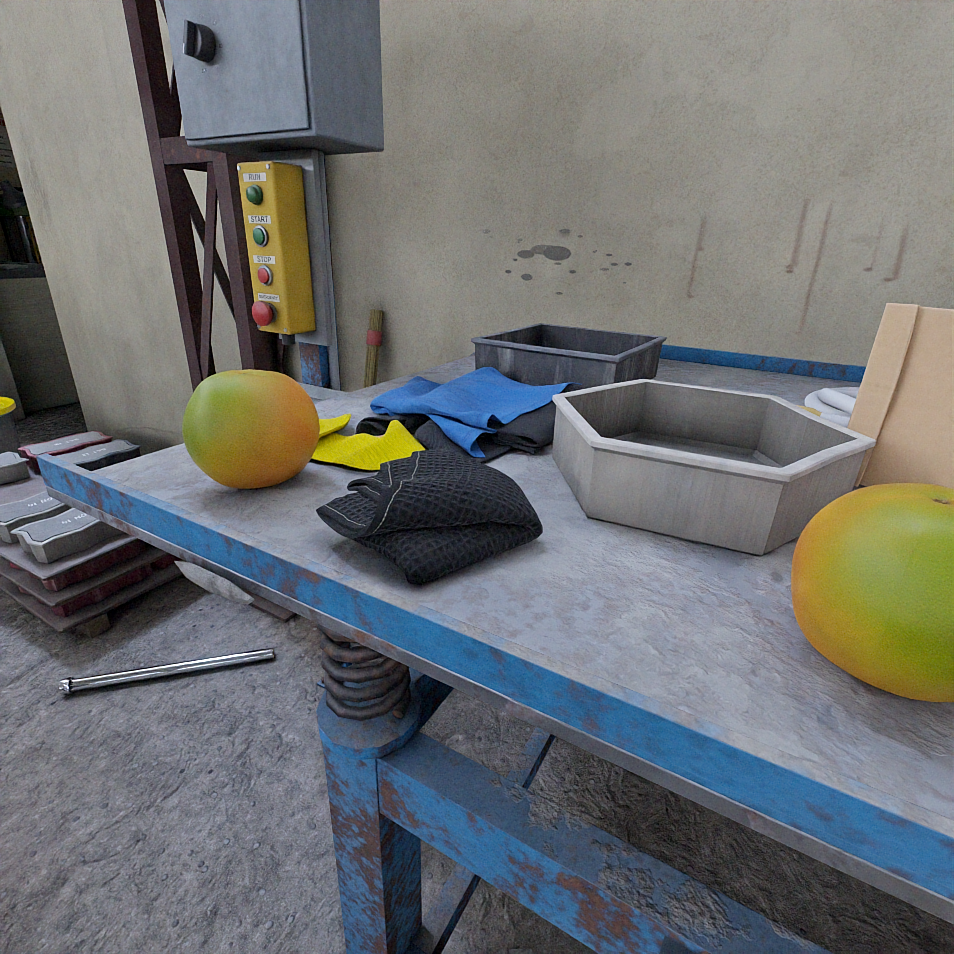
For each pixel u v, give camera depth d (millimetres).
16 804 1012
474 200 1162
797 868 944
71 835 962
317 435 447
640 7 906
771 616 310
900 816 175
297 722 1200
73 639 1423
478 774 491
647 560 362
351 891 623
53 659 1355
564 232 1087
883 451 466
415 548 326
